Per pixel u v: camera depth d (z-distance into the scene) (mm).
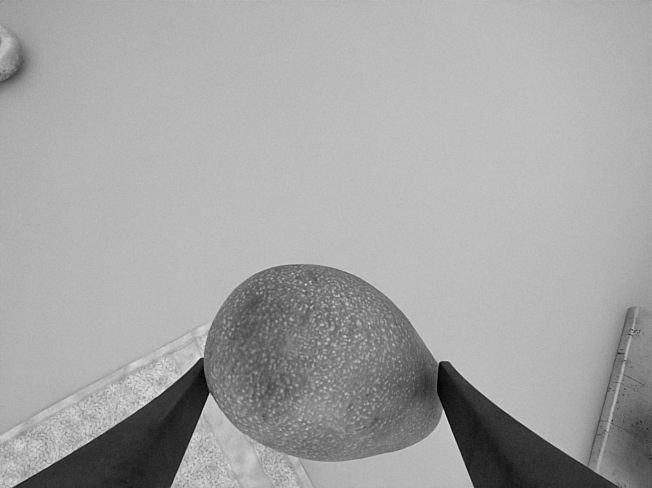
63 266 448
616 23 616
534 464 90
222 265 465
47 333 429
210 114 511
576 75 584
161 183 482
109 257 455
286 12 560
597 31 608
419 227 501
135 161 486
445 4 592
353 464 428
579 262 512
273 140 511
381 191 508
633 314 489
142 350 435
